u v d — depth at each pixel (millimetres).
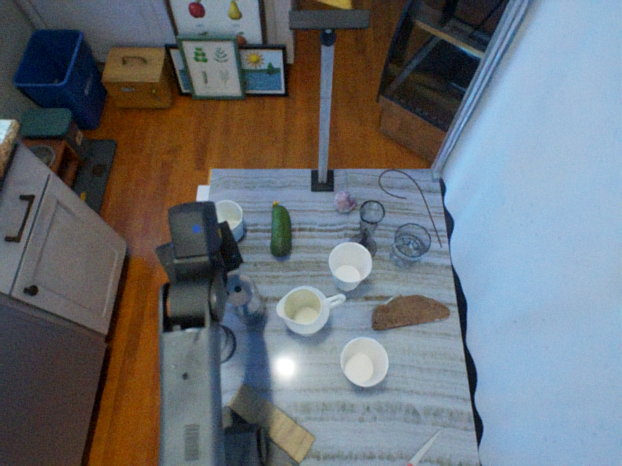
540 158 610
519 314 670
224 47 2060
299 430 823
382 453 813
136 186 2082
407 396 855
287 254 990
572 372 531
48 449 1291
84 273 1493
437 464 803
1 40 1889
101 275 1612
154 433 1614
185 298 452
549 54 598
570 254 538
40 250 1242
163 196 2055
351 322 920
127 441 1604
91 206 2033
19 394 1159
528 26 653
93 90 2174
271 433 821
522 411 667
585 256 509
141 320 1799
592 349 497
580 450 510
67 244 1388
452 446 816
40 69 2077
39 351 1241
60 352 1344
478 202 824
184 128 2228
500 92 747
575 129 533
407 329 912
